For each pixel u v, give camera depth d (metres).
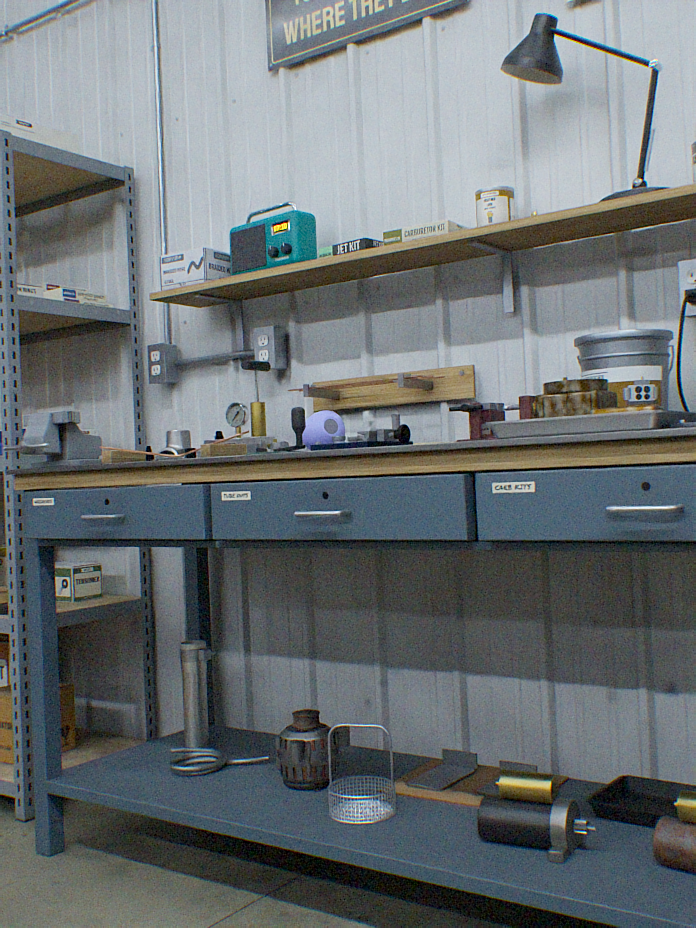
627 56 2.059
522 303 2.330
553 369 2.307
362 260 2.368
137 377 3.053
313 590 2.717
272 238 2.589
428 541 1.779
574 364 2.277
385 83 2.571
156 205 3.060
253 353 2.790
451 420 2.455
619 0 2.210
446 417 2.451
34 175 3.070
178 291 2.698
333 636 2.676
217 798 2.213
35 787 2.427
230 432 2.865
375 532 1.800
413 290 2.523
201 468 2.071
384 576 2.582
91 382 3.235
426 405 2.505
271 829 2.003
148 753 2.605
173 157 3.016
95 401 3.228
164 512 2.112
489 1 2.396
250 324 2.841
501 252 2.319
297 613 2.750
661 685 2.166
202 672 2.644
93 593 3.047
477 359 2.421
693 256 2.118
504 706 2.385
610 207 1.997
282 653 2.782
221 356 2.858
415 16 2.491
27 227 3.416
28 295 2.864
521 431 1.661
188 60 2.977
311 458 1.904
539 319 2.326
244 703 2.839
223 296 2.756
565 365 2.288
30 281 3.413
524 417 1.950
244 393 2.857
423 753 2.517
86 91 3.244
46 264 3.367
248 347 2.847
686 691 2.135
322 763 2.239
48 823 2.402
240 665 2.847
